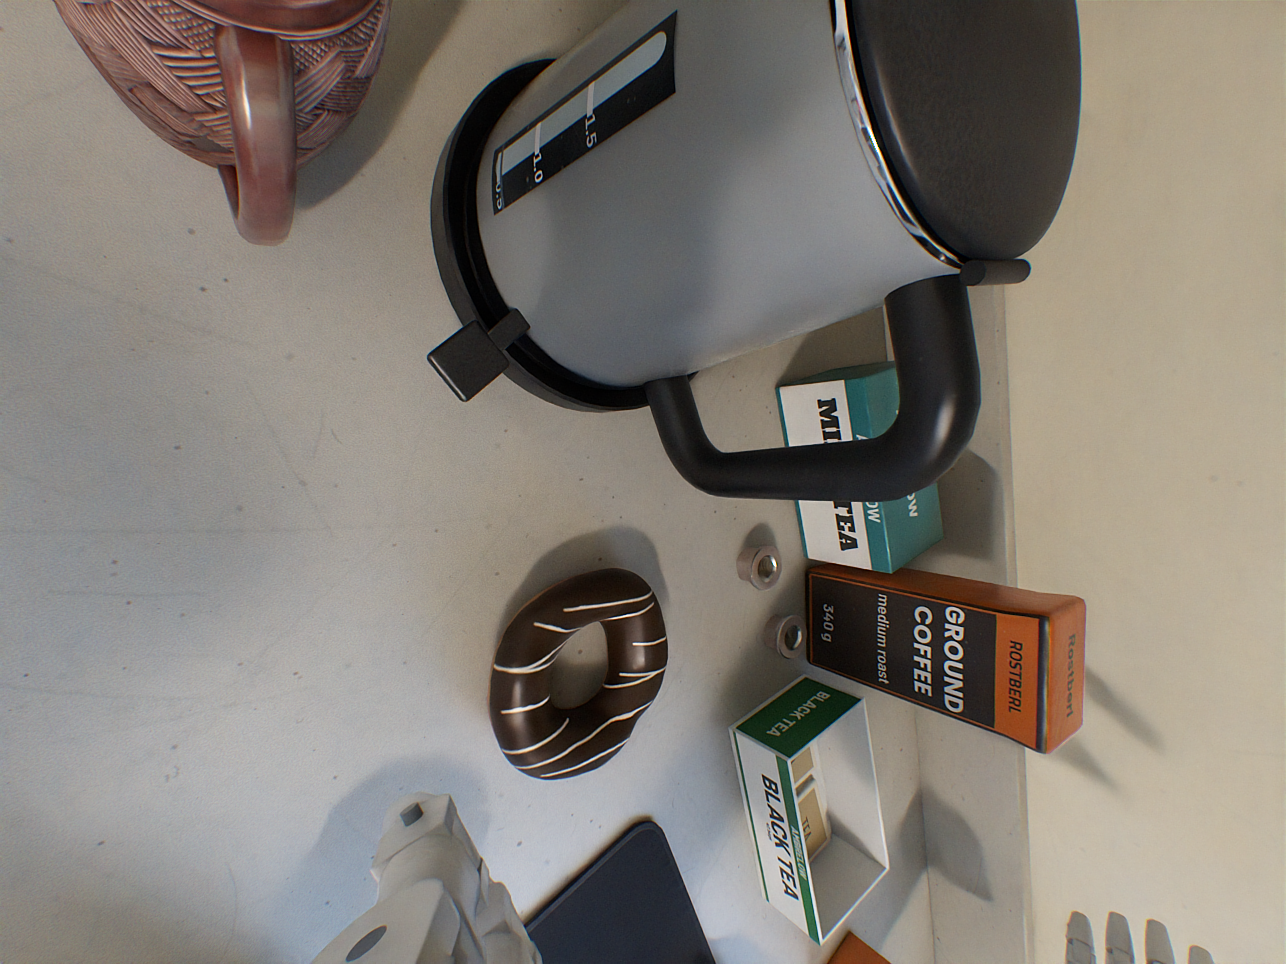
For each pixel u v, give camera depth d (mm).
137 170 223
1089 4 364
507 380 311
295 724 263
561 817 344
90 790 224
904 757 557
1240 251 335
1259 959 401
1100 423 407
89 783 224
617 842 365
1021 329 433
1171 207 354
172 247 230
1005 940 537
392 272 276
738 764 422
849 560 421
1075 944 368
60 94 210
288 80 158
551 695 336
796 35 140
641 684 334
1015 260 172
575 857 351
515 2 303
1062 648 328
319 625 266
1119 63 359
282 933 264
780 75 145
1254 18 312
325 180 258
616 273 217
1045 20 160
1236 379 348
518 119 239
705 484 281
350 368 268
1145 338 377
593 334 254
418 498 288
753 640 430
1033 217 170
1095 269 390
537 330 273
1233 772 390
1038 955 533
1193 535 380
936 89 136
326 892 274
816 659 453
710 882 417
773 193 162
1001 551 463
